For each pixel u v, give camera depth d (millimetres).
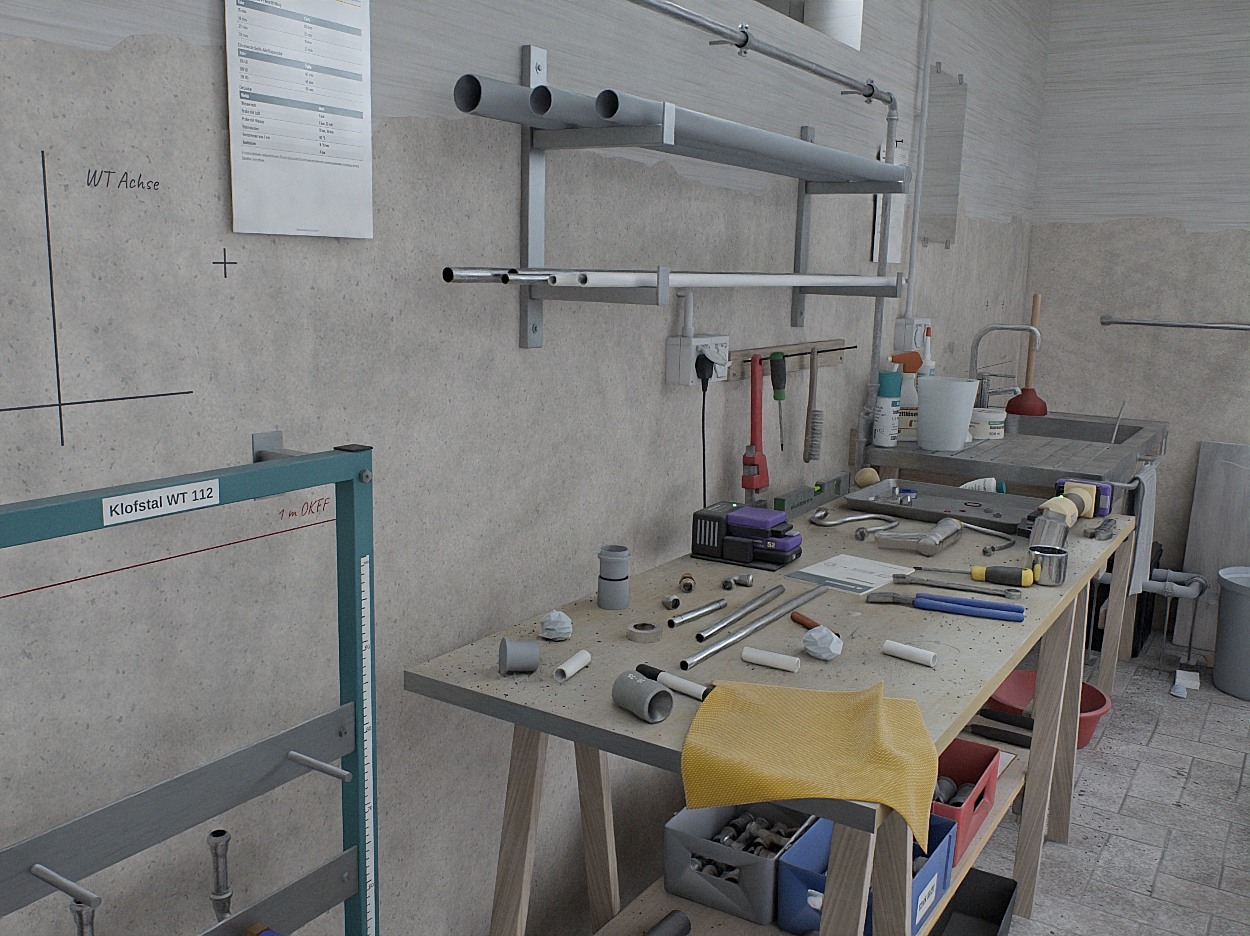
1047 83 4202
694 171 2074
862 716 1328
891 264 3031
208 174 1197
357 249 1390
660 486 2109
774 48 2113
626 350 1948
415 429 1519
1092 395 4273
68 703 1135
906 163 3000
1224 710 3485
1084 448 3010
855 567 2000
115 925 1215
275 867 1402
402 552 1528
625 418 1973
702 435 2095
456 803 1699
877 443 2940
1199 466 4076
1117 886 2461
